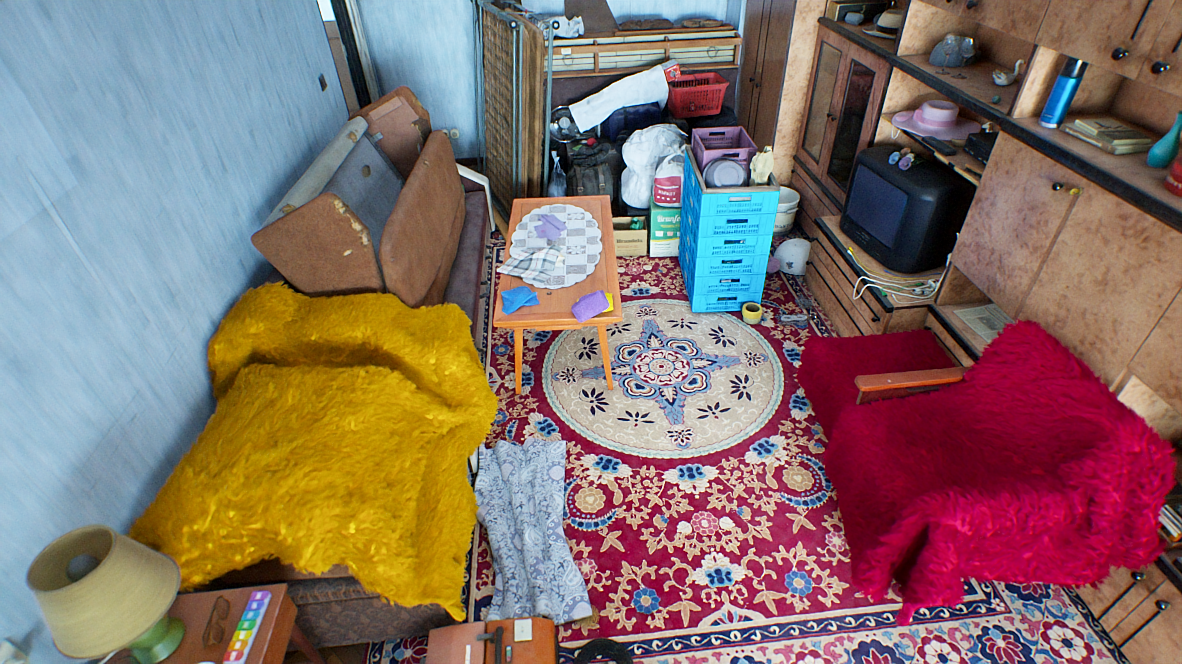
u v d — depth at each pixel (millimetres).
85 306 1664
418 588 1853
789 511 2494
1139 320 1830
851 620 2137
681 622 2148
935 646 2061
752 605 2189
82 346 1641
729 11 4752
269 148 2855
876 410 2321
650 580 2275
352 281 2494
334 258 2421
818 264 3569
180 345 2063
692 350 3311
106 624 1331
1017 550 1885
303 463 1768
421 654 2086
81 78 1720
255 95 2760
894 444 2185
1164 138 1872
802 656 2047
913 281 2988
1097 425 1803
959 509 1793
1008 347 2117
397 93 3352
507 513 2490
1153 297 1781
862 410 2325
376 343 2311
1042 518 1793
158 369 1941
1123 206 1850
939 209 2815
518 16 3901
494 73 4123
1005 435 2087
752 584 2252
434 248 2892
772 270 3847
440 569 1878
